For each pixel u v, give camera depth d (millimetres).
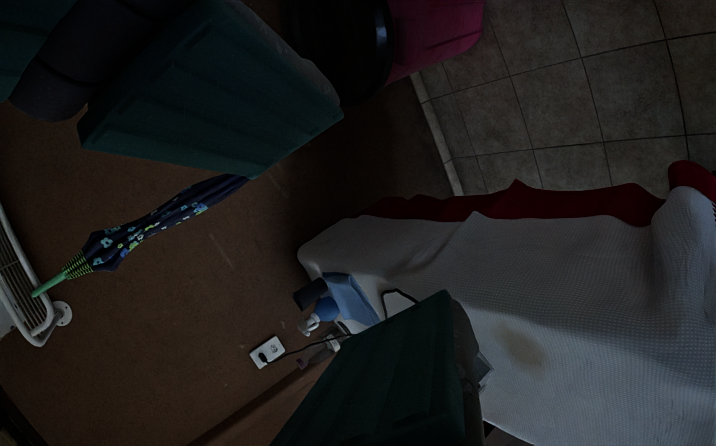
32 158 844
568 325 479
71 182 918
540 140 1323
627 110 998
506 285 599
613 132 1074
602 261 541
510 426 736
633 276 484
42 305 811
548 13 1041
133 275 1030
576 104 1135
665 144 941
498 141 1483
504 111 1387
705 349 328
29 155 838
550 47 1102
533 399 633
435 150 1689
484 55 1322
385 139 1533
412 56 983
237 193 1210
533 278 583
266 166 75
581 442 571
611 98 1024
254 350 1243
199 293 1147
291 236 1321
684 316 359
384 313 965
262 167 74
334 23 1020
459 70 1450
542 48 1127
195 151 53
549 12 1036
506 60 1262
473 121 1533
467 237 815
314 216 1369
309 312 1367
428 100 1660
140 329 1040
